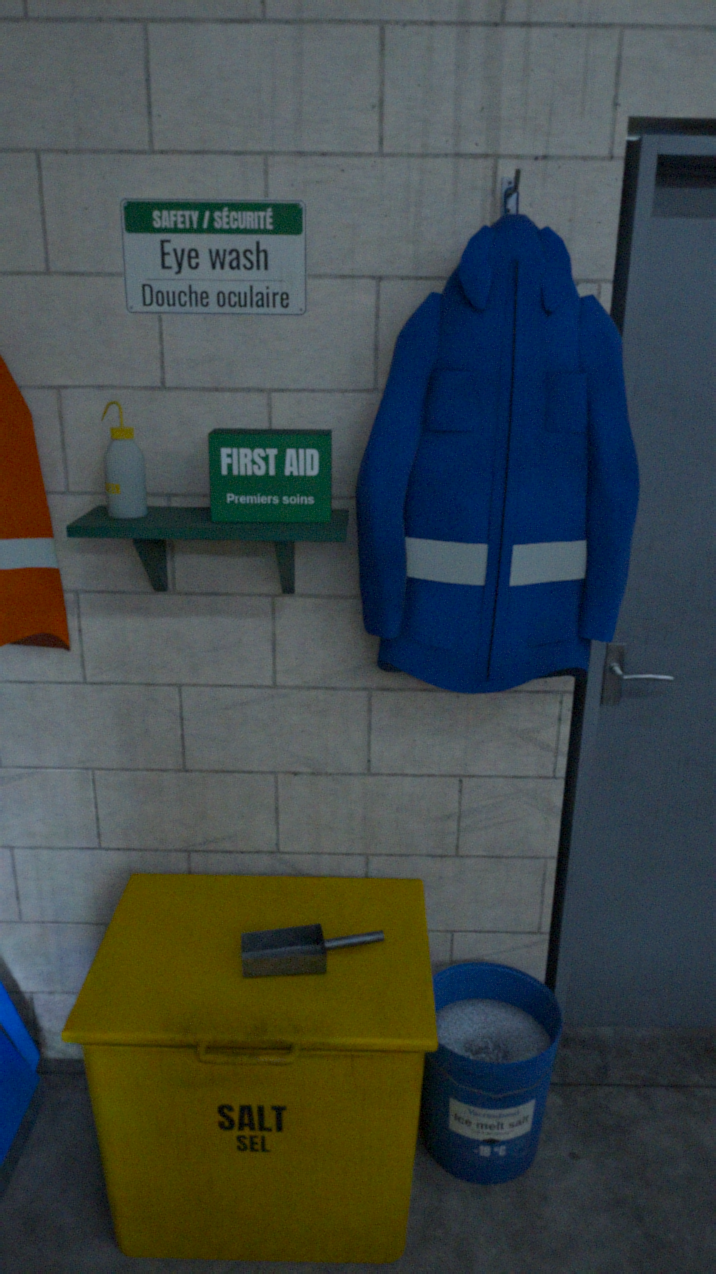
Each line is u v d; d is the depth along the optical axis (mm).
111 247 1638
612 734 2096
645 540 1947
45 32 1528
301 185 1601
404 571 1702
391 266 1643
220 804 2007
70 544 1819
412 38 1525
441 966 2140
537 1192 1915
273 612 1860
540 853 2037
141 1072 1586
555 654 1759
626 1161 1990
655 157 1578
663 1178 1950
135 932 1800
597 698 1913
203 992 1640
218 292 1659
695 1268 1759
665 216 1740
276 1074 1583
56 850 2051
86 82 1552
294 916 1858
